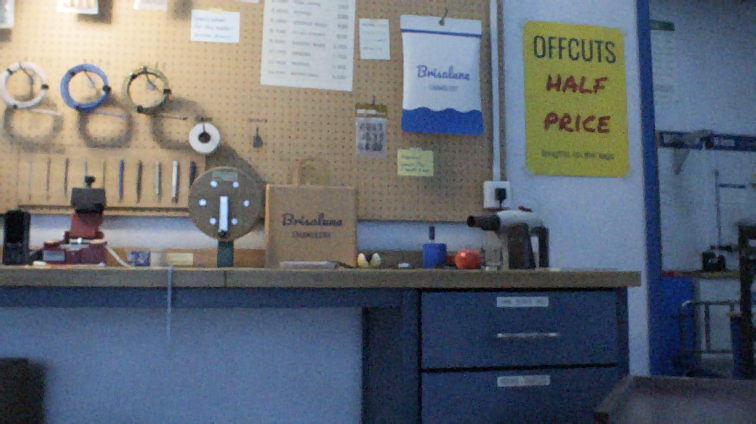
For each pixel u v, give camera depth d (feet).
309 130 7.057
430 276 4.986
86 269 4.552
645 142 7.801
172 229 6.770
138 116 6.752
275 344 6.844
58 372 6.439
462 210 7.275
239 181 5.692
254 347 6.803
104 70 6.735
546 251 6.359
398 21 7.355
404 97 7.092
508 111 7.558
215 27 6.982
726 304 14.894
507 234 6.199
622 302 5.353
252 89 6.990
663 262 17.090
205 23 6.967
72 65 6.681
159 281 4.633
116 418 6.495
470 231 7.338
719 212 17.536
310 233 6.370
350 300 4.976
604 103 7.782
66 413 6.415
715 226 16.110
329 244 6.393
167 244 6.747
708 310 14.900
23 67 6.361
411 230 7.219
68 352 6.474
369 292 5.007
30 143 6.536
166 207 6.699
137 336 6.607
